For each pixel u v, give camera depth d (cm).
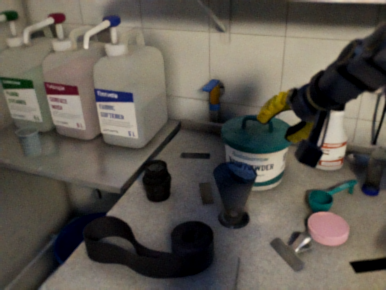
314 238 70.4
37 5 115.6
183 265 62.7
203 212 78.4
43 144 105.9
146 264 62.6
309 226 71.4
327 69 46.0
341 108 83.2
